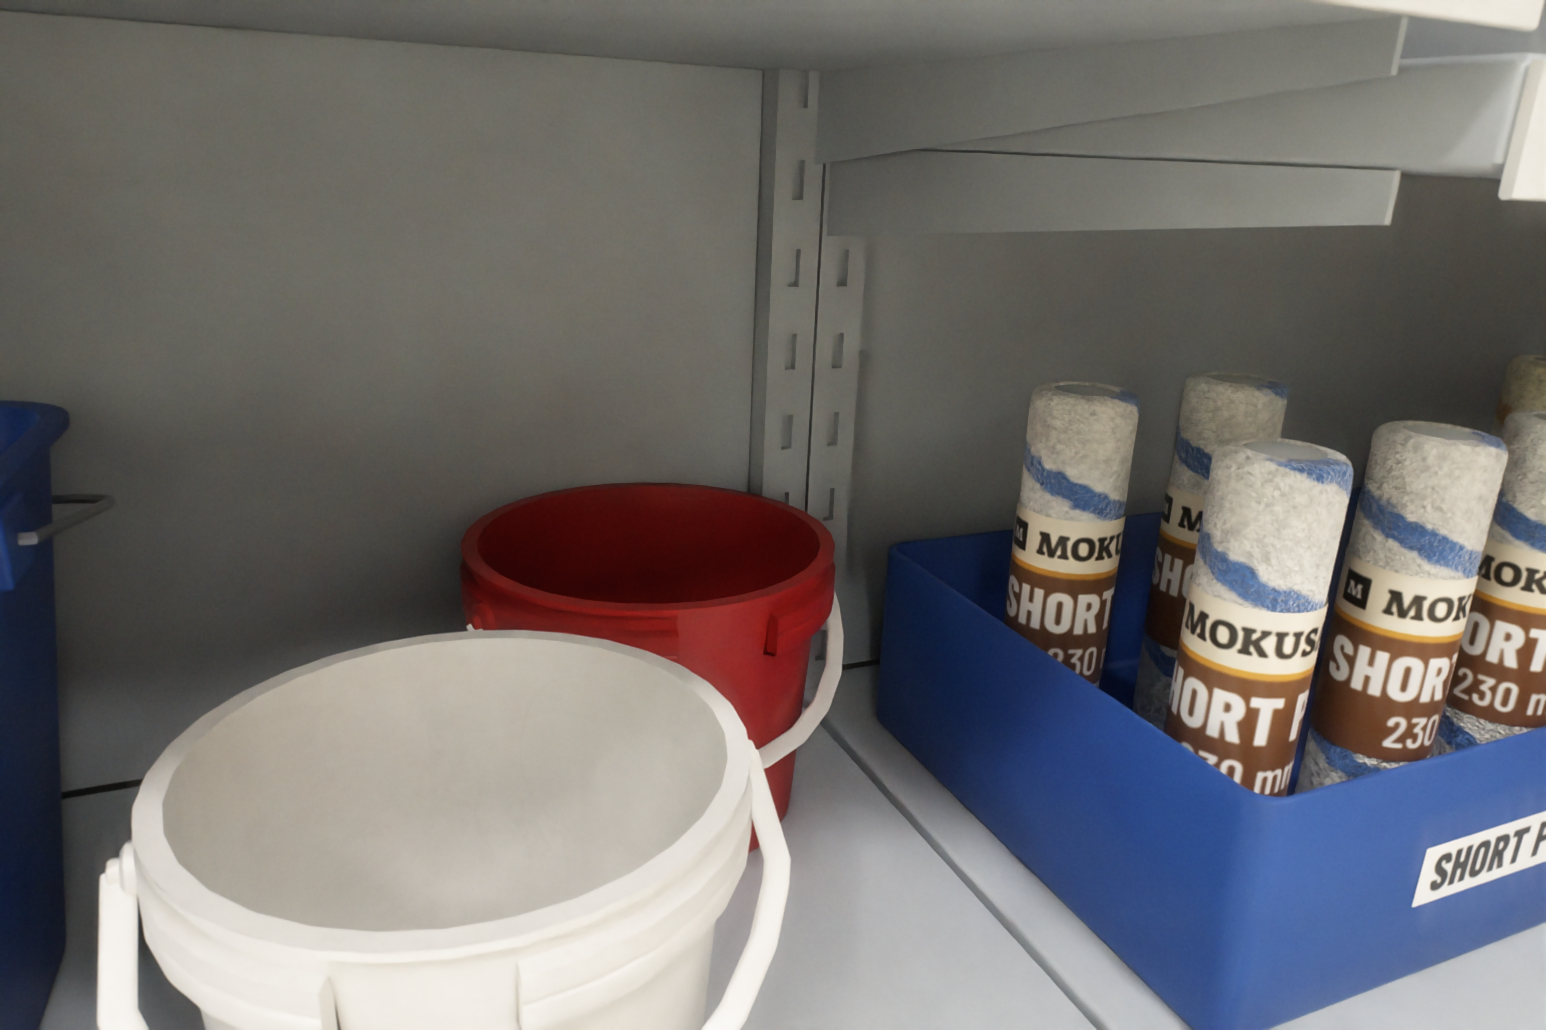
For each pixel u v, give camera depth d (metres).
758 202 0.644
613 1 0.347
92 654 0.571
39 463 0.415
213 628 0.591
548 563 0.623
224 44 0.513
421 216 0.571
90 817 0.569
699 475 0.682
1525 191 0.284
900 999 0.473
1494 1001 0.488
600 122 0.593
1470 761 0.461
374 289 0.572
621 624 0.479
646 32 0.441
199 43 0.509
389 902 0.448
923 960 0.496
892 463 0.737
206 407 0.557
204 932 0.289
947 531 0.774
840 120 0.596
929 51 0.464
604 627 0.480
